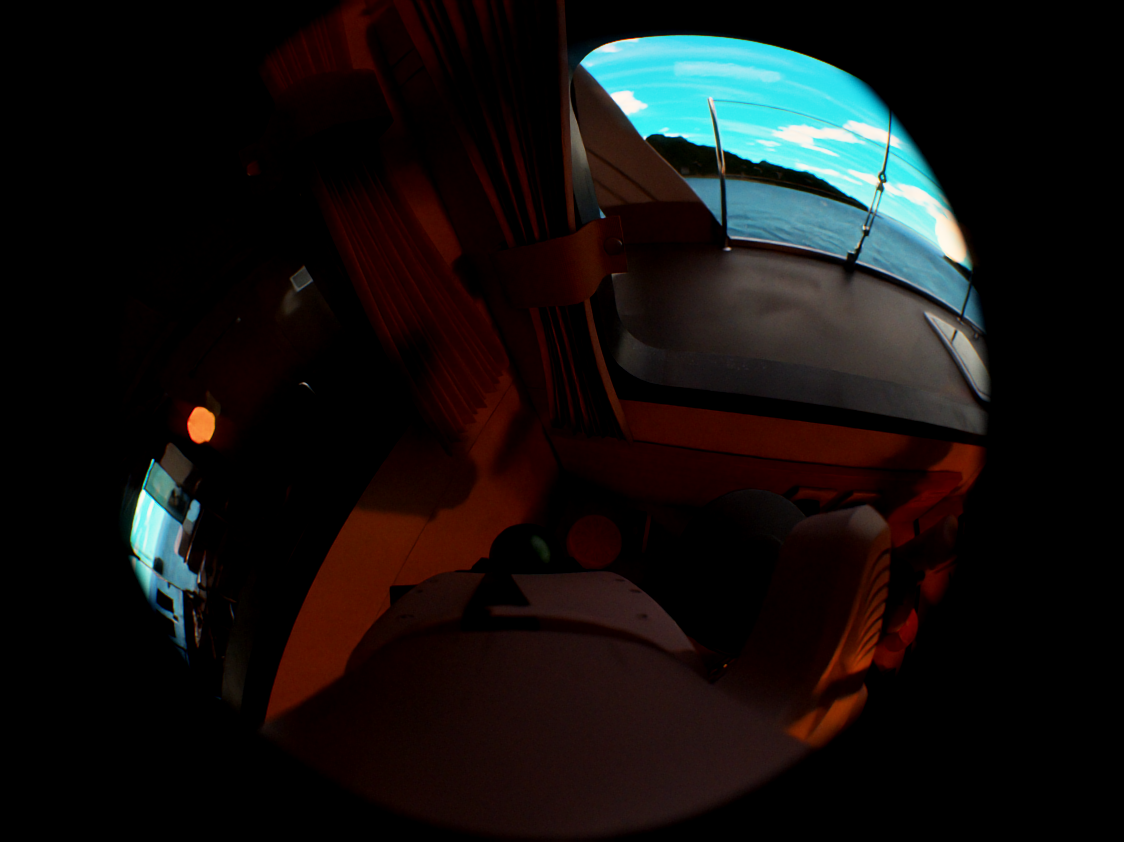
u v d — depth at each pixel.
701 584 0.133
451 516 0.262
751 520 0.148
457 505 0.270
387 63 0.071
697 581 0.136
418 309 0.167
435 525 0.240
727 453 0.302
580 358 0.237
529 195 0.142
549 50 0.058
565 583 0.089
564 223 0.155
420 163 0.160
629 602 0.065
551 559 0.159
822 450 0.213
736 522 0.152
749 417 0.243
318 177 0.069
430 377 0.185
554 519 0.538
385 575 0.180
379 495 0.182
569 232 0.147
